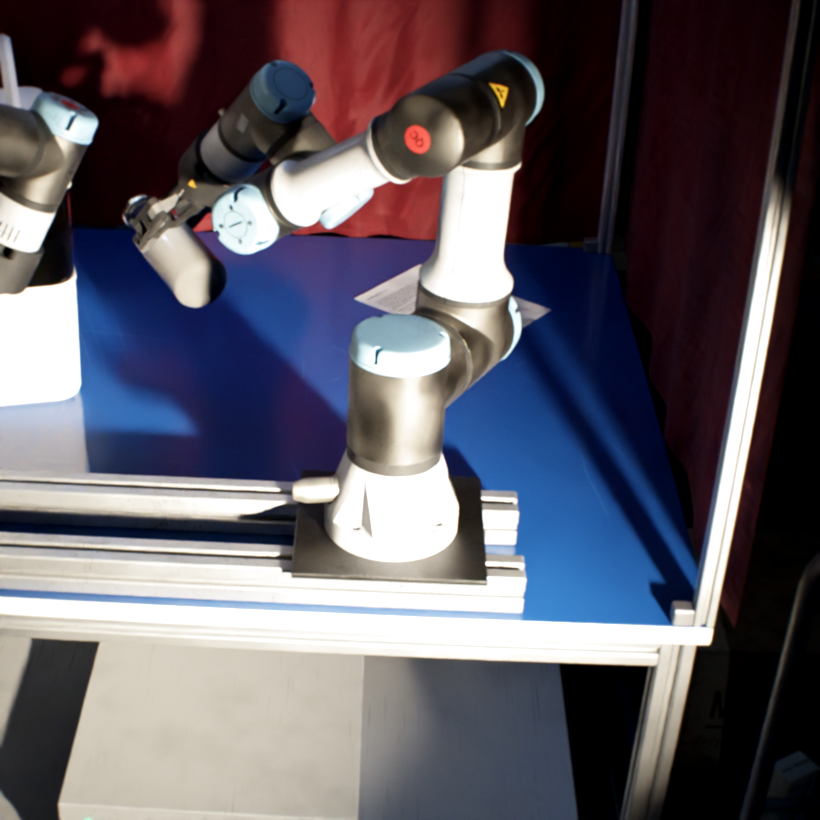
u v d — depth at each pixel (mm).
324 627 1476
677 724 1534
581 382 1863
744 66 1465
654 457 1720
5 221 1421
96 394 1811
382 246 2187
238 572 1461
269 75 1492
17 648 2493
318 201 1401
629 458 1717
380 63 2090
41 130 1378
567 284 2097
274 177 1413
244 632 1506
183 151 2158
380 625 1472
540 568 1536
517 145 1391
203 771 2062
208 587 1472
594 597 1497
